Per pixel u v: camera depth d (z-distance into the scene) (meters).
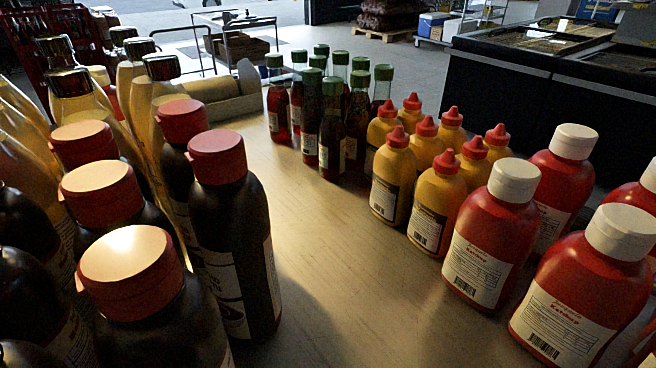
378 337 0.365
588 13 3.740
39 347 0.170
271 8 9.669
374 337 0.365
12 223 0.246
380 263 0.450
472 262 0.367
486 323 0.378
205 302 0.188
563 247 0.289
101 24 3.036
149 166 0.477
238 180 0.256
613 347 0.356
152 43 0.408
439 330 0.371
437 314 0.388
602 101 2.289
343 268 0.443
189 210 0.268
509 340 0.362
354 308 0.394
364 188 0.588
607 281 0.261
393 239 0.486
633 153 2.252
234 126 0.789
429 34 5.706
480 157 0.422
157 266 0.155
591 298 0.277
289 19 8.228
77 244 0.219
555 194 0.399
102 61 3.222
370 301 0.402
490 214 0.323
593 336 0.290
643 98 2.081
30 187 0.310
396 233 0.496
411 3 6.351
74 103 0.444
